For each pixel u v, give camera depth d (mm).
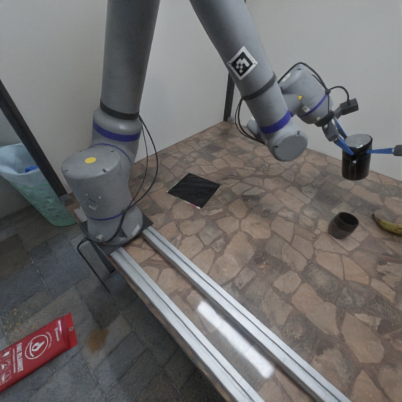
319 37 990
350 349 524
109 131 625
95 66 776
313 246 753
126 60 517
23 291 1295
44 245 1547
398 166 1033
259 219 846
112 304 1246
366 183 1036
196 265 690
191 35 1018
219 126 1516
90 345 1093
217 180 1036
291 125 547
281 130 543
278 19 1064
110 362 1042
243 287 638
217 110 1476
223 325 560
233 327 557
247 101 509
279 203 919
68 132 818
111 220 638
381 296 624
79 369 1020
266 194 962
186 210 878
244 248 742
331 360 507
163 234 783
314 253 731
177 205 900
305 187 1005
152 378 1000
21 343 1064
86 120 846
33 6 588
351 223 768
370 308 598
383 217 865
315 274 673
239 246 748
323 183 1031
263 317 576
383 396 461
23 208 1826
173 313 550
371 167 1114
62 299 1263
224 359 474
